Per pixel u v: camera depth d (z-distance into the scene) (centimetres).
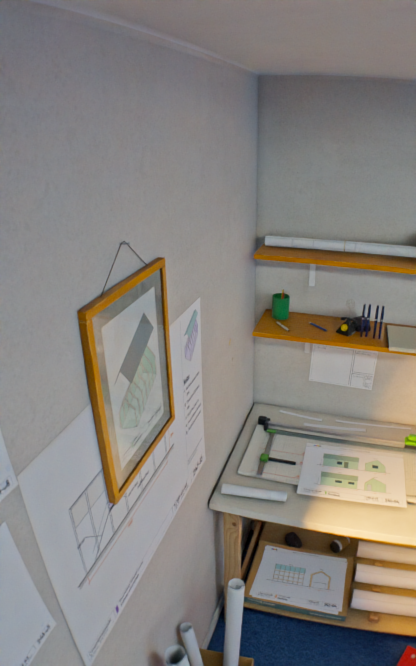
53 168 68.1
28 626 70.3
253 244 199.8
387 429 213.9
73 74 68.1
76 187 74.7
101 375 88.1
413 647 194.6
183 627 156.2
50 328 73.1
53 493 77.5
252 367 226.6
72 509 83.8
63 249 73.9
